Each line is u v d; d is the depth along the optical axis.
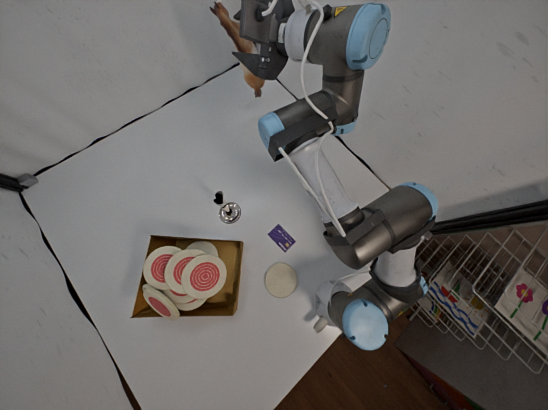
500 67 0.316
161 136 0.687
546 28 0.263
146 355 0.501
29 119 0.509
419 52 0.384
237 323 0.535
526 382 0.726
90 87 0.548
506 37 0.294
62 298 0.504
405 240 0.286
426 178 0.556
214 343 0.518
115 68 0.548
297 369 0.513
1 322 0.376
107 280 0.545
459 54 0.346
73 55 0.479
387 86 0.473
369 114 0.562
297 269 0.586
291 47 0.285
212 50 0.694
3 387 0.319
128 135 0.680
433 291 0.933
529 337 0.636
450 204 0.545
